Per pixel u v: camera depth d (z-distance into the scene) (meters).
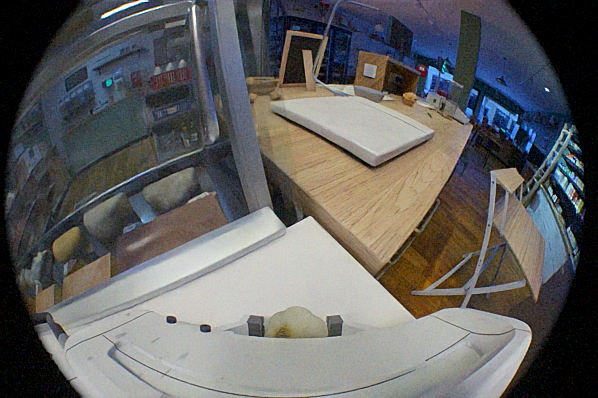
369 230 0.181
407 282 1.007
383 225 0.187
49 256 0.190
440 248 1.194
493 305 0.690
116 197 0.377
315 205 0.216
